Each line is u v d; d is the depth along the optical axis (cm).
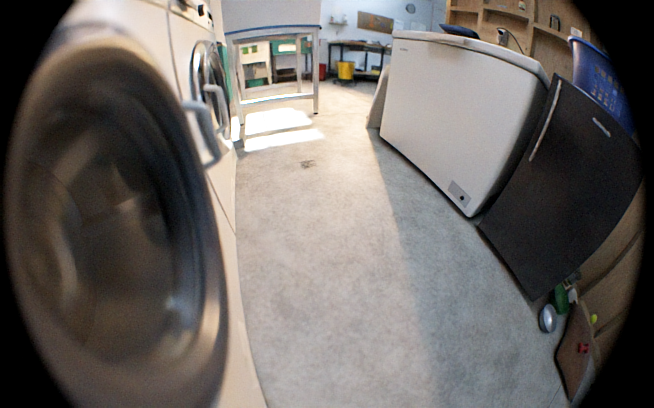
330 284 63.7
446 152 84.9
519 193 51.3
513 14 32.1
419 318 53.5
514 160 59.0
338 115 181.9
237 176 106.9
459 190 82.5
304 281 64.3
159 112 21.3
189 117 40.3
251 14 94.9
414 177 109.0
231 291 49.1
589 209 19.4
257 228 80.3
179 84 32.7
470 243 74.4
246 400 25.3
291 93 259.6
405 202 93.3
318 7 104.4
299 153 124.8
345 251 73.3
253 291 60.6
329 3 251.6
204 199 36.9
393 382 39.2
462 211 83.4
